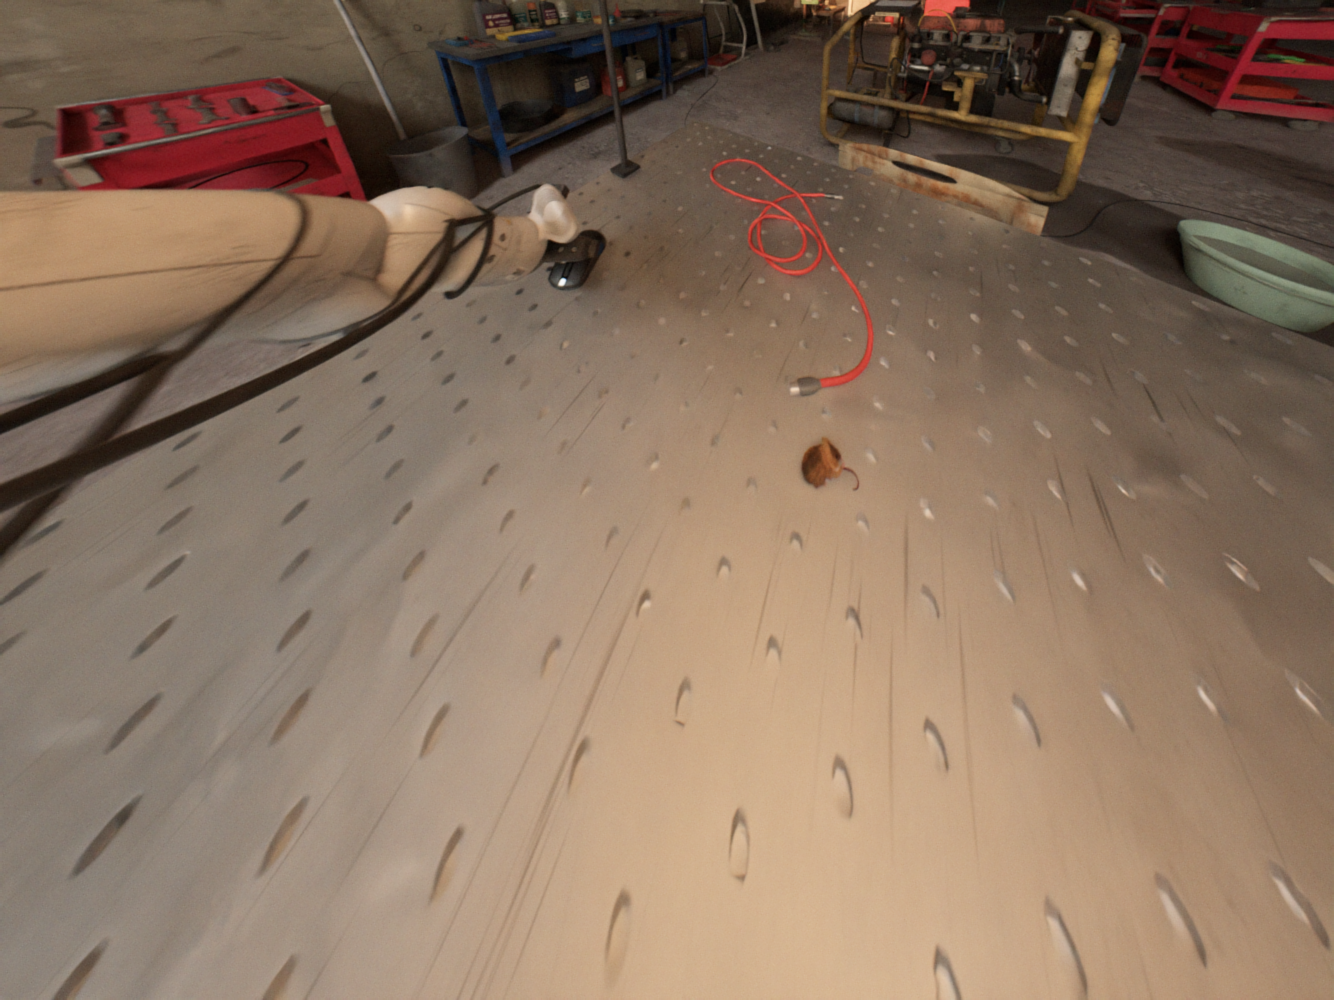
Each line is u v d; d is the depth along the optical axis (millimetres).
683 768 308
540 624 351
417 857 304
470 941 288
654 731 316
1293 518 430
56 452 1228
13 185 1554
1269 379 533
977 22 1871
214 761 344
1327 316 1336
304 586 393
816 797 301
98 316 171
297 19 1865
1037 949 284
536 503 403
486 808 308
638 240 709
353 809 318
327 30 1935
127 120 1465
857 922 283
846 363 497
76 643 404
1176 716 337
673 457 420
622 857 294
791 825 296
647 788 305
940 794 305
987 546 379
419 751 325
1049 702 331
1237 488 439
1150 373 517
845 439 430
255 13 1784
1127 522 404
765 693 323
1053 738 322
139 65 1637
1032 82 1974
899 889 288
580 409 463
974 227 731
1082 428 458
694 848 293
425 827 309
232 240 192
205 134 1268
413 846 306
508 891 293
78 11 1560
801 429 437
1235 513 424
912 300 581
